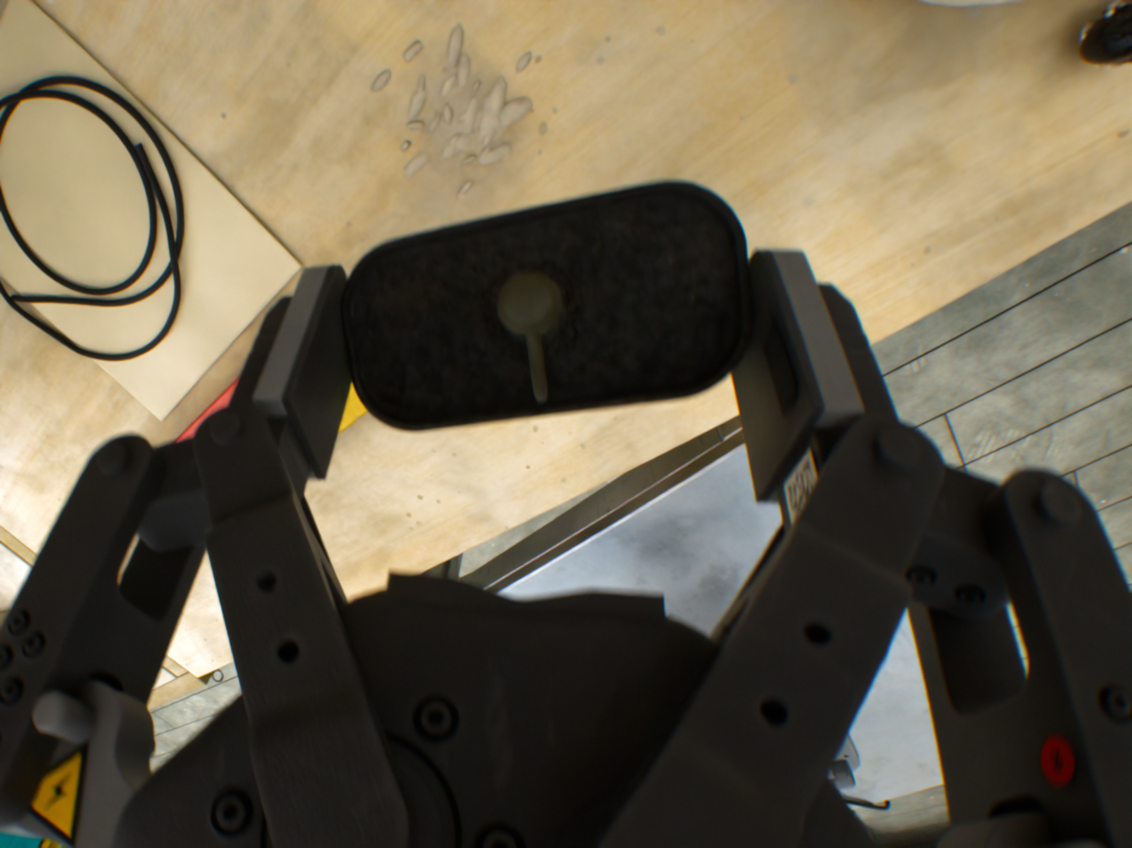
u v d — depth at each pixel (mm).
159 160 280
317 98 244
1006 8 144
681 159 217
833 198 205
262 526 70
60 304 355
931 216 195
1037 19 142
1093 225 666
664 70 200
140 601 99
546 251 97
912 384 932
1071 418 843
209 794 60
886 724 427
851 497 59
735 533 365
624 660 57
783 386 75
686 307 92
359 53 228
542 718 56
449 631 64
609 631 59
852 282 222
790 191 210
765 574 57
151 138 270
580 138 224
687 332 92
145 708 84
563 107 219
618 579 420
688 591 407
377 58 227
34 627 77
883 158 190
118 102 262
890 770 459
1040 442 893
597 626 60
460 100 228
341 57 231
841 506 59
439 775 56
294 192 274
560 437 315
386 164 254
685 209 88
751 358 88
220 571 68
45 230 324
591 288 96
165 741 2993
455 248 102
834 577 50
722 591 397
